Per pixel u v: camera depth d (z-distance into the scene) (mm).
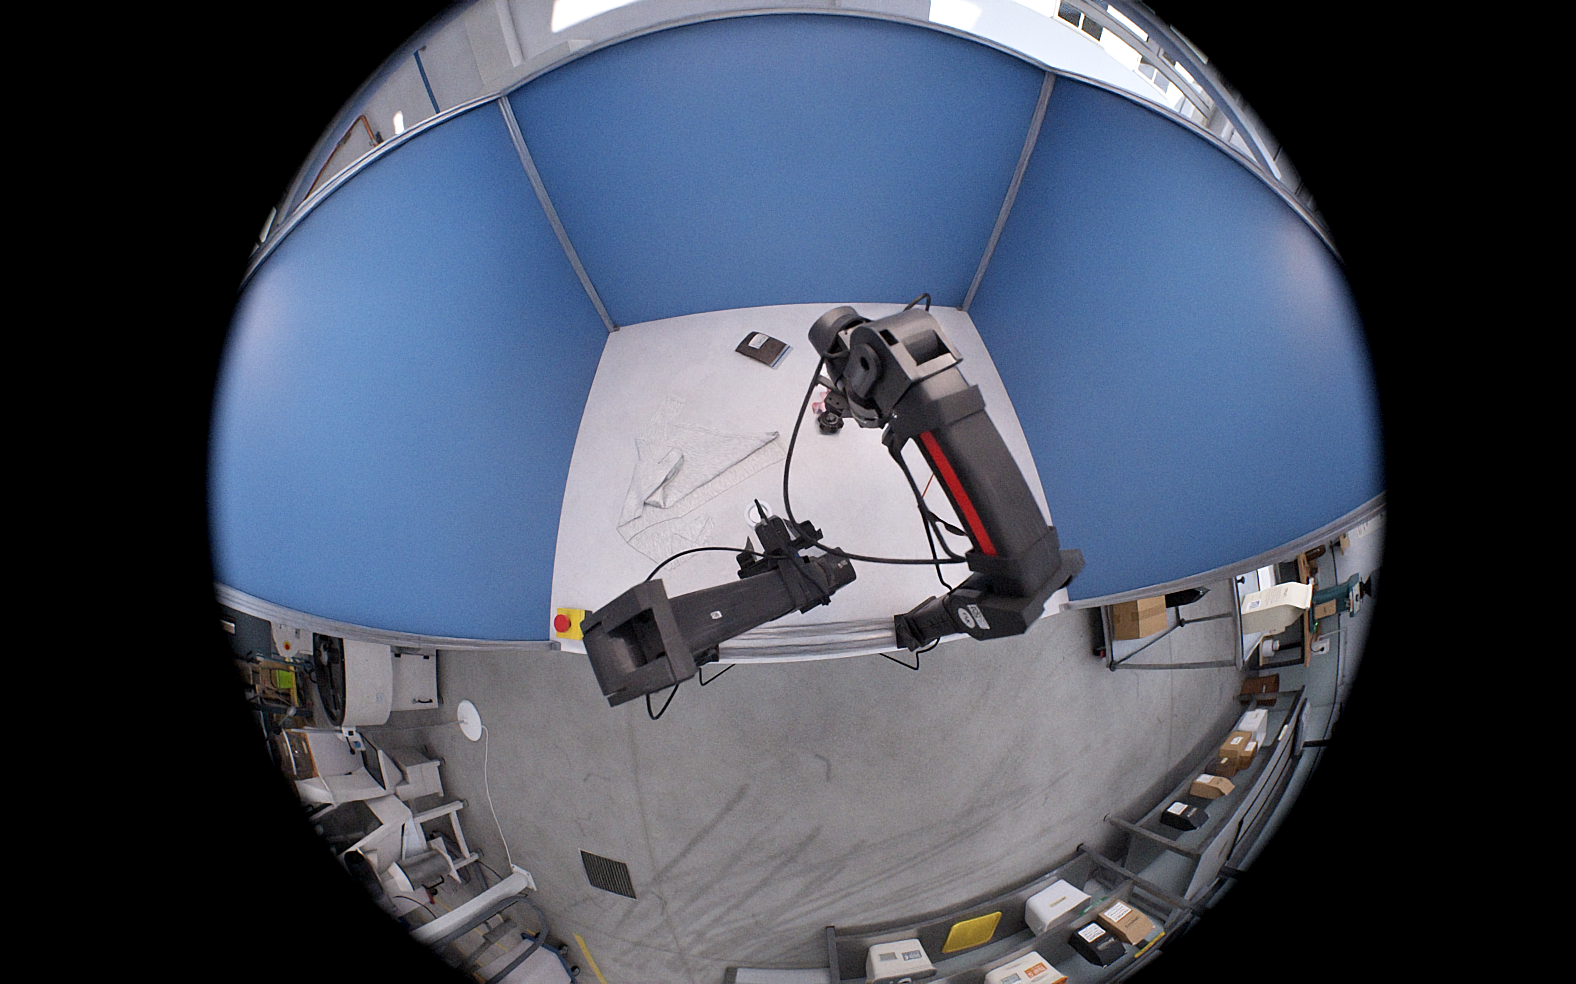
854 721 1150
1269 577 416
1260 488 164
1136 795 736
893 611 644
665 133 452
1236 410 199
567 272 697
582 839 837
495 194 352
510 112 249
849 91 393
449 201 247
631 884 747
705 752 1096
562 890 634
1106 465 514
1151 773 773
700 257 804
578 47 279
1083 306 497
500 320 486
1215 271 165
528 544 599
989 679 1182
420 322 284
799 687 1213
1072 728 1027
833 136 503
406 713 923
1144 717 955
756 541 707
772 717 1164
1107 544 514
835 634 630
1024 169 491
